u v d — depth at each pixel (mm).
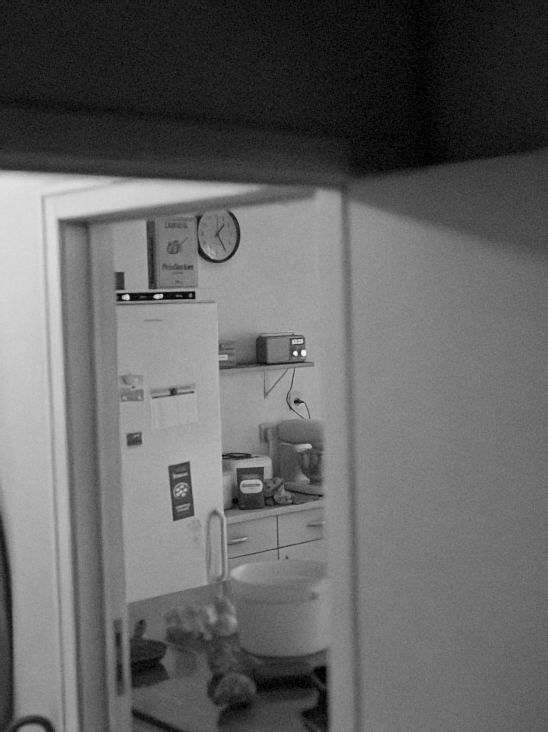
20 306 2700
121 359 4061
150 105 1393
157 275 4244
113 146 1348
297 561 3443
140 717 2802
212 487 4343
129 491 4099
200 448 4301
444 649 1519
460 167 1446
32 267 2645
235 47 1475
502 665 1441
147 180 1449
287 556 4995
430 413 1513
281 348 5229
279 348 5223
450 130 1676
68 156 1323
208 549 4338
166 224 4262
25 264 2670
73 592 2573
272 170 1525
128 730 2674
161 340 4171
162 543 4199
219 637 3077
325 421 1743
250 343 5324
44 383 2636
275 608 3163
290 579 3444
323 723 2683
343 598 1720
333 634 1759
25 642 2787
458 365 1469
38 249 2619
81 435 2570
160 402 4175
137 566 4130
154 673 3080
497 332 1415
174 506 4229
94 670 2609
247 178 1554
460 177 1447
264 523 4910
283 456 5363
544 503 1374
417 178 1506
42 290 2573
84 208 2428
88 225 2562
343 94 1603
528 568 1399
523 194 1371
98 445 2587
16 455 2762
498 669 1447
